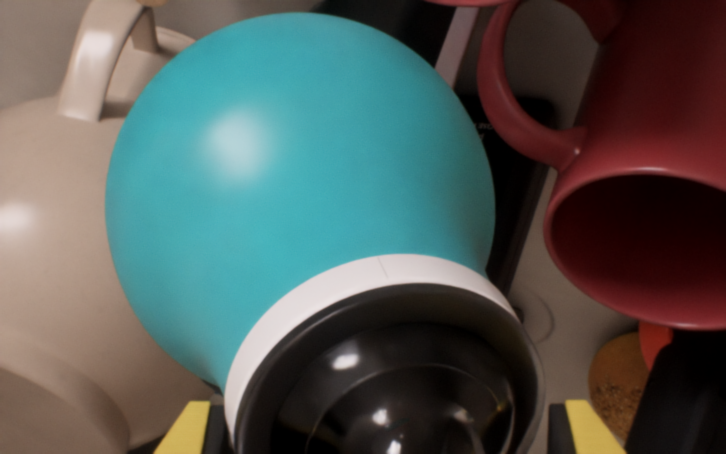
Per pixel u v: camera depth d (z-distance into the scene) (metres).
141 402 0.558
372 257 0.174
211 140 0.194
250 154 0.192
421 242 0.180
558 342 0.714
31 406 0.546
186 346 0.203
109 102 0.587
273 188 0.189
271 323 0.172
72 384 0.535
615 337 0.696
